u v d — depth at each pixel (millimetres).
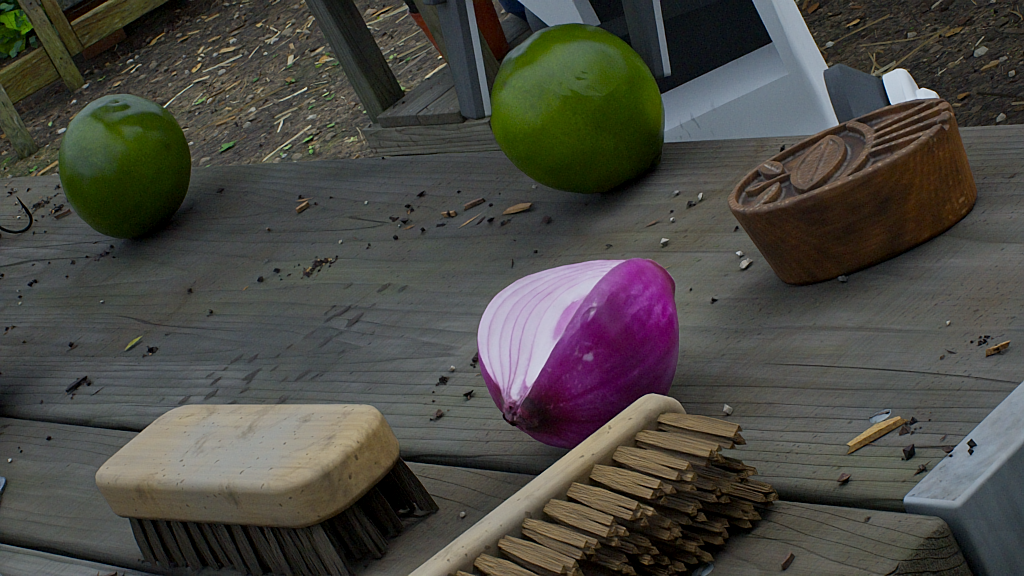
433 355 1179
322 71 5088
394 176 1421
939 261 1019
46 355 1441
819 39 3944
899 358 966
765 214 1041
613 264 1029
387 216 1370
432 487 1061
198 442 1085
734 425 905
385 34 5110
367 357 1215
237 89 5285
